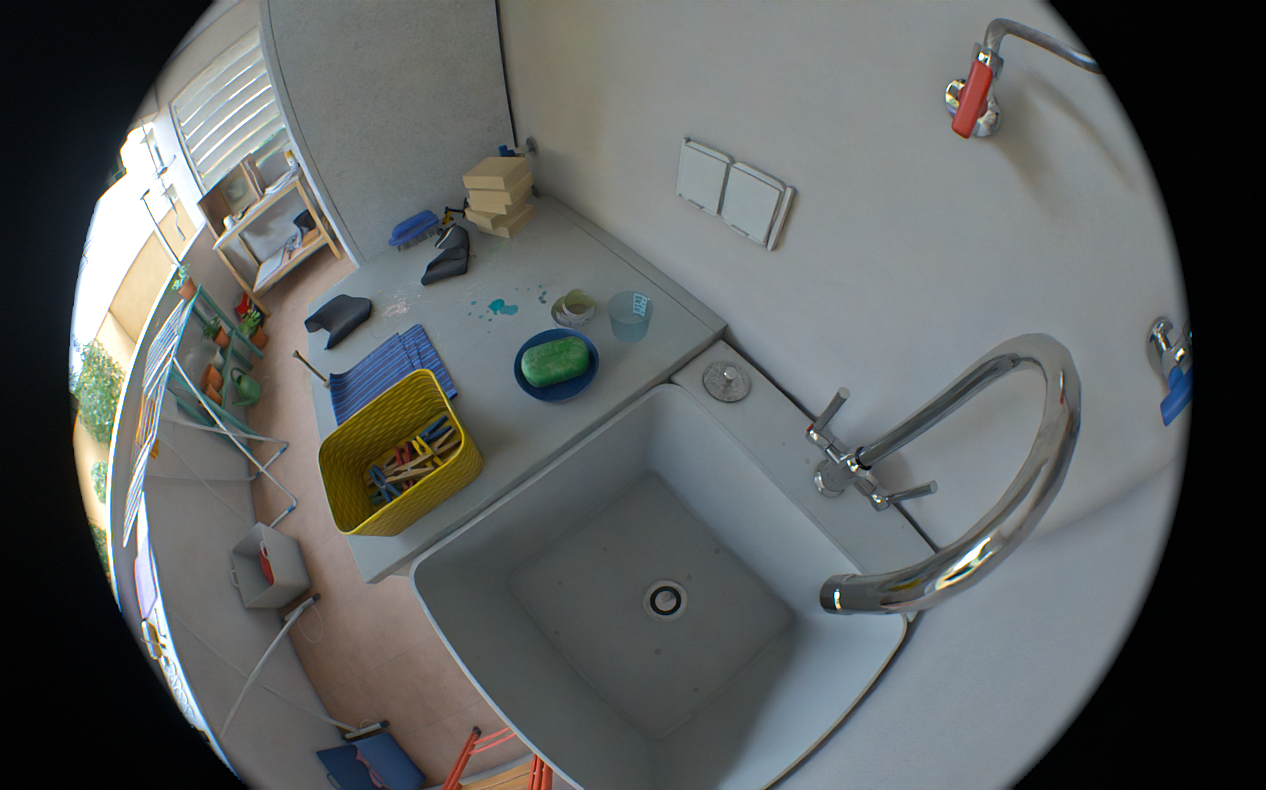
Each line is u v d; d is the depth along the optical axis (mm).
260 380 1407
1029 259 126
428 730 638
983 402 218
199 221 921
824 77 186
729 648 513
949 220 178
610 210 570
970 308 198
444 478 308
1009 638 113
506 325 493
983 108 77
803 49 178
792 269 355
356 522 283
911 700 169
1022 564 169
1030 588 132
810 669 356
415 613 912
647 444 595
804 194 285
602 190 551
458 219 661
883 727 163
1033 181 91
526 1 329
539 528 519
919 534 343
